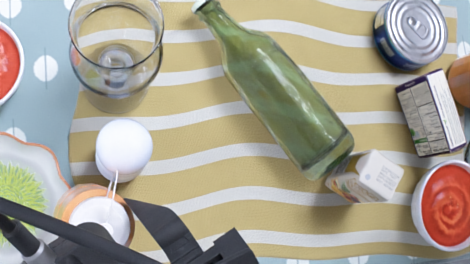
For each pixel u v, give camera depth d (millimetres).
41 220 202
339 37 618
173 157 605
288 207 598
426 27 579
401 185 597
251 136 607
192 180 602
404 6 583
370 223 593
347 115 608
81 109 610
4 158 601
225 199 600
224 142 607
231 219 597
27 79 618
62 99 615
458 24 619
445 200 559
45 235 590
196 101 612
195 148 606
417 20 580
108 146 457
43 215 203
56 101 615
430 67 613
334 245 592
